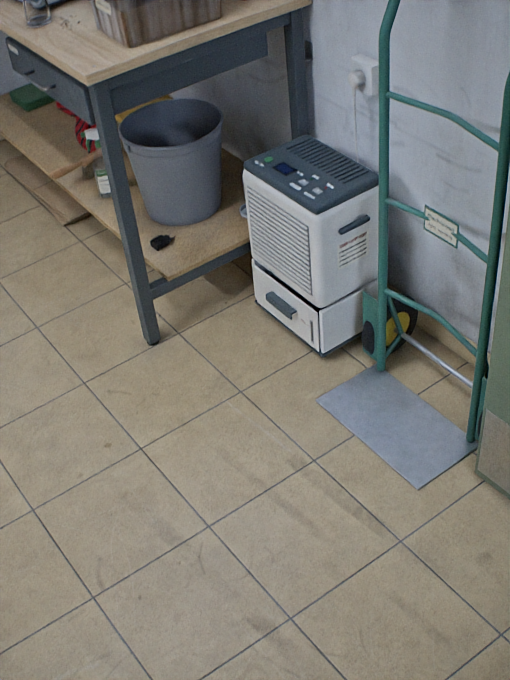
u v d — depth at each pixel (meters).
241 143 3.002
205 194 2.673
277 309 2.532
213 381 2.524
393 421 2.338
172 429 2.402
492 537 2.045
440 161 2.190
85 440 2.402
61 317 2.804
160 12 2.102
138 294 2.517
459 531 2.068
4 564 2.120
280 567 2.046
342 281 2.367
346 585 1.992
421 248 2.432
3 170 3.548
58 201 3.262
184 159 2.541
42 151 3.181
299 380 2.494
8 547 2.157
